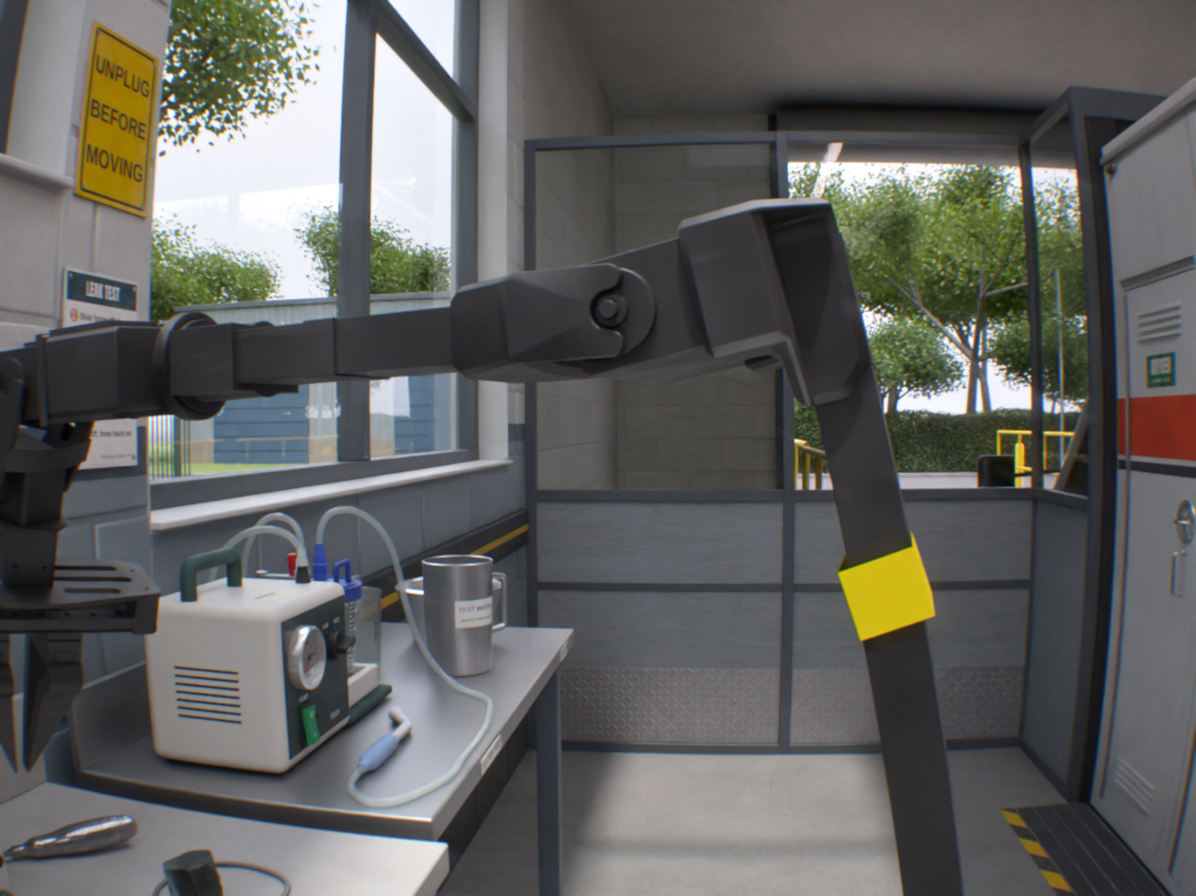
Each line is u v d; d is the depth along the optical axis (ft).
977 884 7.639
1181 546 7.411
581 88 17.242
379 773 3.361
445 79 9.675
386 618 6.745
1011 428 77.370
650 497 11.855
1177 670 7.301
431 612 4.797
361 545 6.520
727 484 22.416
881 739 0.971
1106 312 9.025
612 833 9.419
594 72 19.155
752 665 11.752
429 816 2.973
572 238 16.039
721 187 22.307
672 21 16.695
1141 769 7.834
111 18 3.481
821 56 18.161
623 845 9.114
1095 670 9.100
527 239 12.024
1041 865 7.801
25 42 3.333
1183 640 7.236
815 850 8.769
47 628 1.483
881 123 20.434
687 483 22.553
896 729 0.966
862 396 0.974
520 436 11.807
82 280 3.429
